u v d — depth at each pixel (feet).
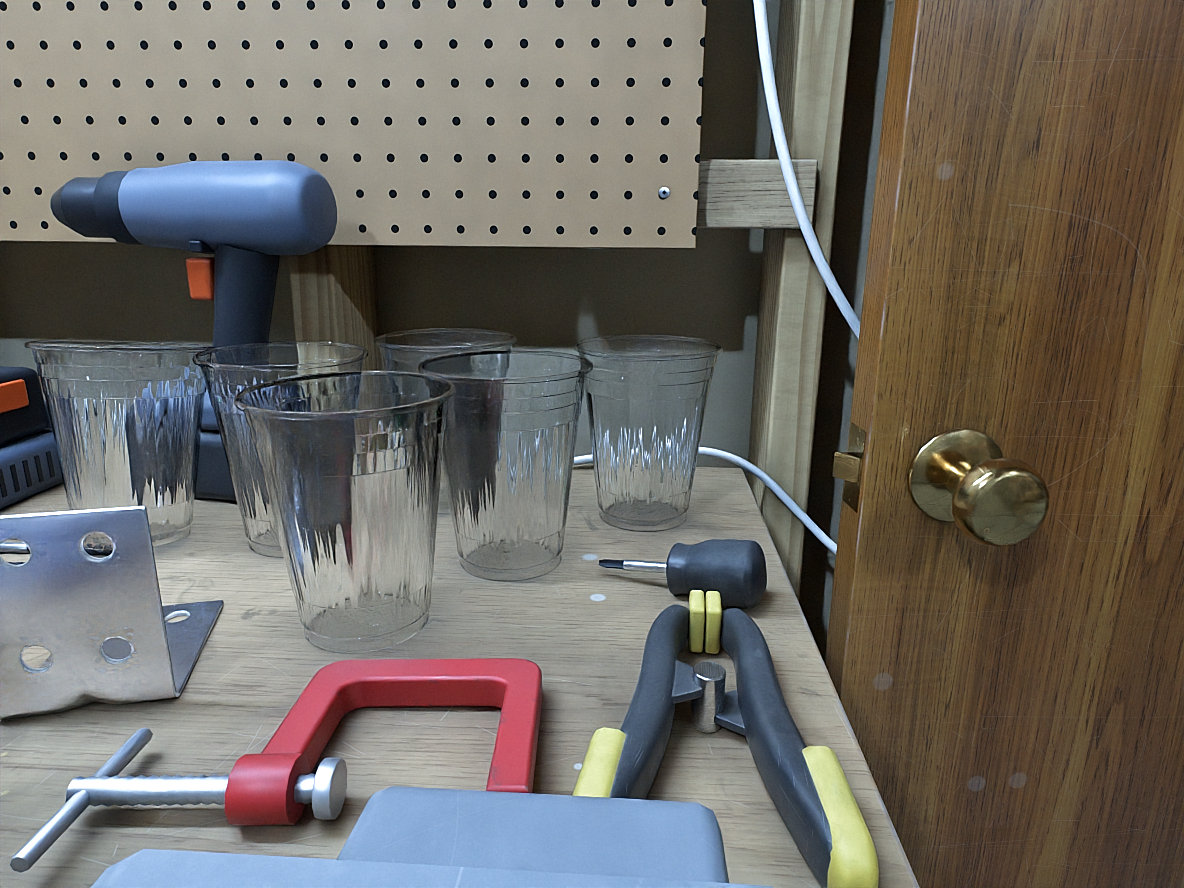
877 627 1.707
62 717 1.006
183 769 0.911
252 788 0.797
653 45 1.733
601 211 1.840
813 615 2.601
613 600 1.331
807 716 1.017
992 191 1.456
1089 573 1.690
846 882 0.704
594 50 1.744
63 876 0.762
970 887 1.922
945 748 1.804
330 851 0.792
